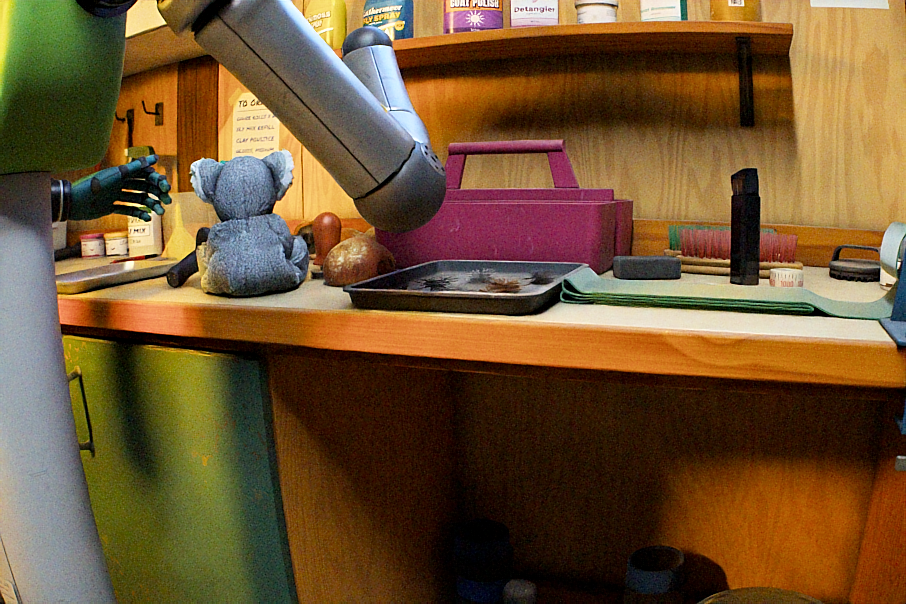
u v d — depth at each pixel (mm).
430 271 1019
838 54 1091
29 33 476
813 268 1145
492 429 1451
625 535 1400
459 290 827
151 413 961
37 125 531
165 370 932
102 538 1084
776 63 1133
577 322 710
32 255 583
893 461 1046
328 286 982
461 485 1502
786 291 800
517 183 1335
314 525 992
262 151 1511
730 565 1337
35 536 594
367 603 1142
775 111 1152
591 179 1288
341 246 977
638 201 1267
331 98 609
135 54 1379
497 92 1313
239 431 902
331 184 1468
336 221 1049
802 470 1255
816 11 1087
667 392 1317
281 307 825
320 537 1007
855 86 1093
